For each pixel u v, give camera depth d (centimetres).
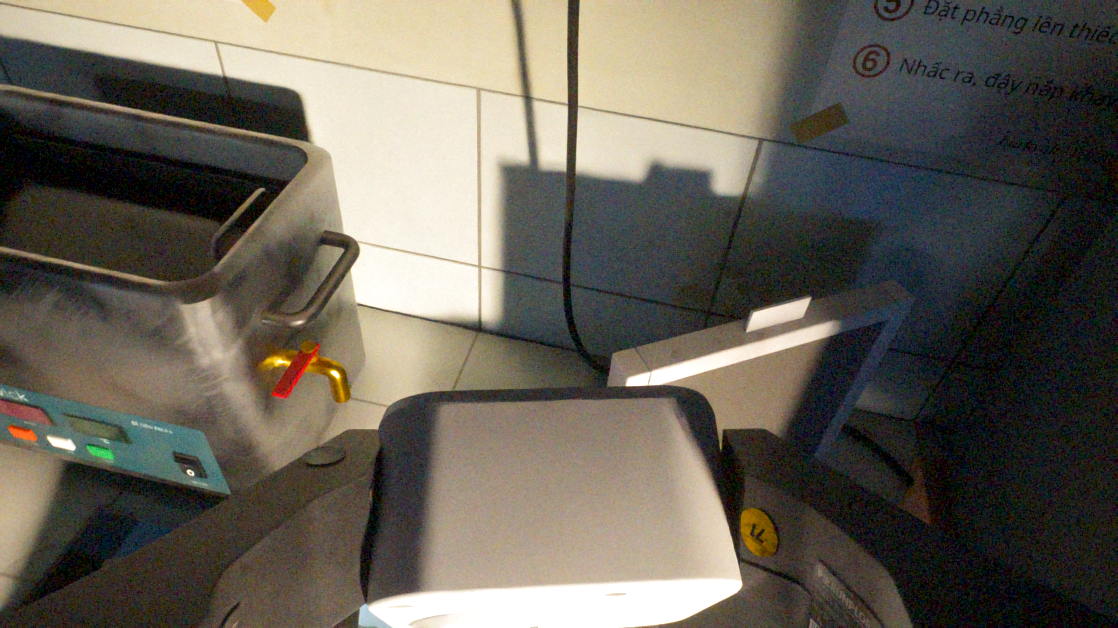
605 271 59.9
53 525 50.7
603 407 13.9
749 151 49.9
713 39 45.5
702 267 57.5
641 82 48.4
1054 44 41.5
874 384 62.2
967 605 9.2
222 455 47.2
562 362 65.5
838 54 44.4
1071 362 34.7
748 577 13.2
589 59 48.0
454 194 57.8
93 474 53.8
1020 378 38.9
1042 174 46.9
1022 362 39.1
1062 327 36.1
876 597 10.3
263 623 10.9
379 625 47.5
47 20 54.6
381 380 62.3
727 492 14.2
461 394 13.9
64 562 48.8
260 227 41.8
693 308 60.8
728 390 43.5
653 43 46.4
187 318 38.2
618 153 52.2
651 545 12.7
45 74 58.2
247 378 43.1
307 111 55.3
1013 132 45.3
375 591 12.6
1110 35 40.6
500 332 67.6
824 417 51.7
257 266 41.3
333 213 49.5
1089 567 30.6
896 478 59.4
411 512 12.8
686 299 60.1
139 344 40.5
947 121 45.7
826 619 11.5
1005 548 37.0
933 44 42.8
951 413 62.6
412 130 54.5
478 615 13.7
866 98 45.8
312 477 12.6
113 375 43.3
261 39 52.2
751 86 47.0
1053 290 52.3
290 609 11.5
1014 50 42.1
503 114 52.0
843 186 50.2
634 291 60.7
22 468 53.6
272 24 51.2
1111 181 46.1
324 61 52.2
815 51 44.7
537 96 50.7
